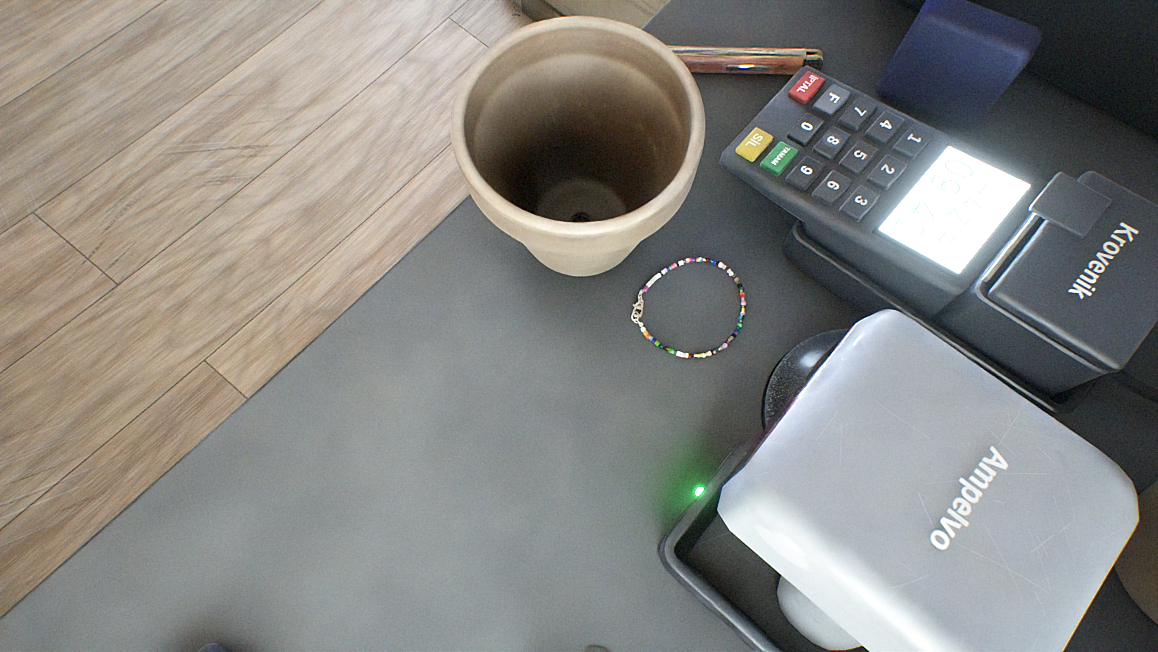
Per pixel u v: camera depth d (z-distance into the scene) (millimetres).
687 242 423
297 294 1380
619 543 363
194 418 1296
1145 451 384
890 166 383
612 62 369
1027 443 180
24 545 1226
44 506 1246
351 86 1547
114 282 1384
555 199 425
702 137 331
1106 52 425
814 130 397
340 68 1562
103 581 357
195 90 1535
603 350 399
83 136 1491
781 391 373
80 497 1251
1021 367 363
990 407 182
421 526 365
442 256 418
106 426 1291
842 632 288
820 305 410
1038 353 348
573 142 410
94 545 363
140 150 1483
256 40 1582
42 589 356
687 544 353
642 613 353
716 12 482
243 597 354
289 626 350
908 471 176
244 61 1563
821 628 304
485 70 347
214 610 353
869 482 175
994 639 166
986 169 380
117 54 1560
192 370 1327
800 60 454
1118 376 383
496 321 404
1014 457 178
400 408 386
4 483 1259
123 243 1412
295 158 1484
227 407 1304
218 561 360
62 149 1480
